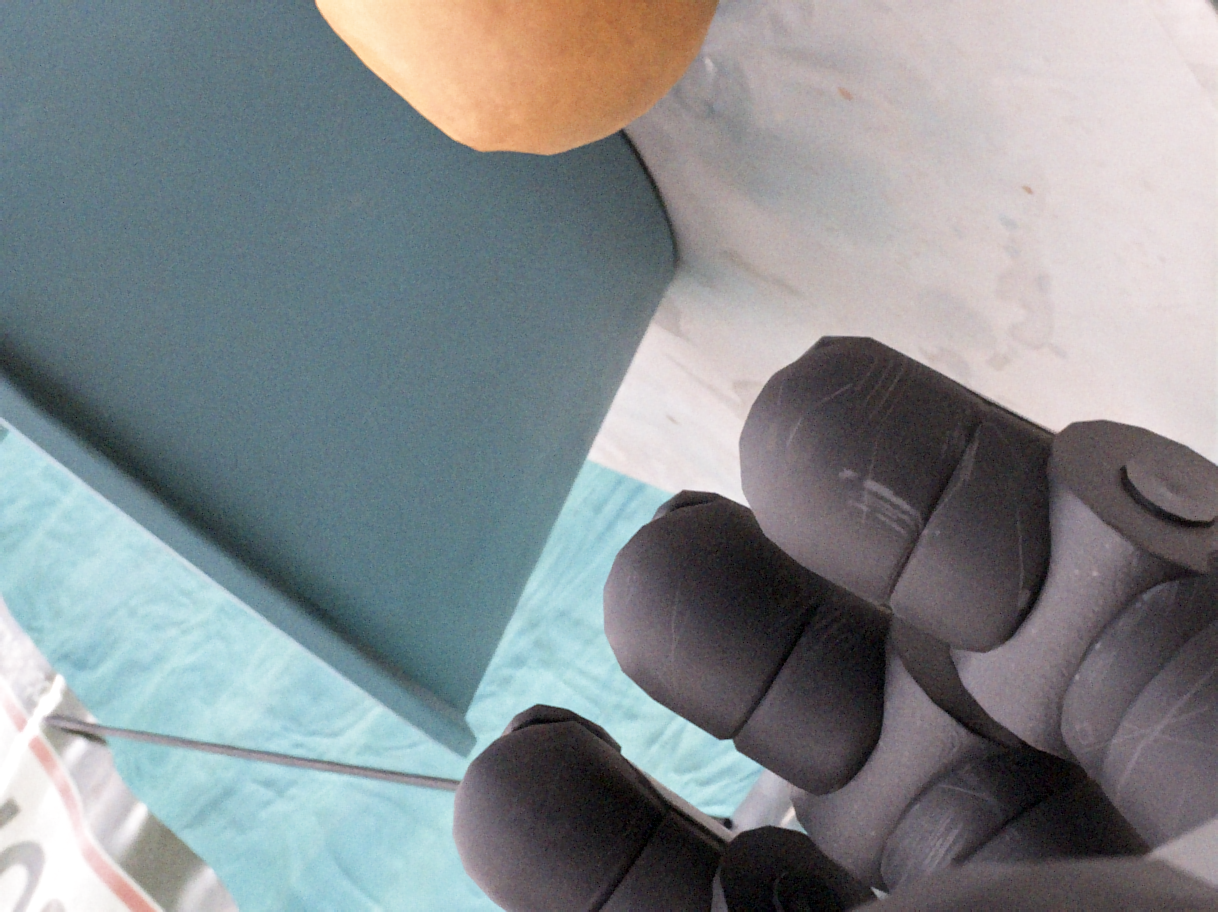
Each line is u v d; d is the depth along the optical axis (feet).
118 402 1.223
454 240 1.395
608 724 4.261
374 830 4.636
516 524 1.565
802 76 1.211
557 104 0.848
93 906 4.698
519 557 1.609
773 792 3.343
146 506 1.211
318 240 1.315
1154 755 0.386
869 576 0.435
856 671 0.485
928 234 1.305
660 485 2.864
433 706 1.482
